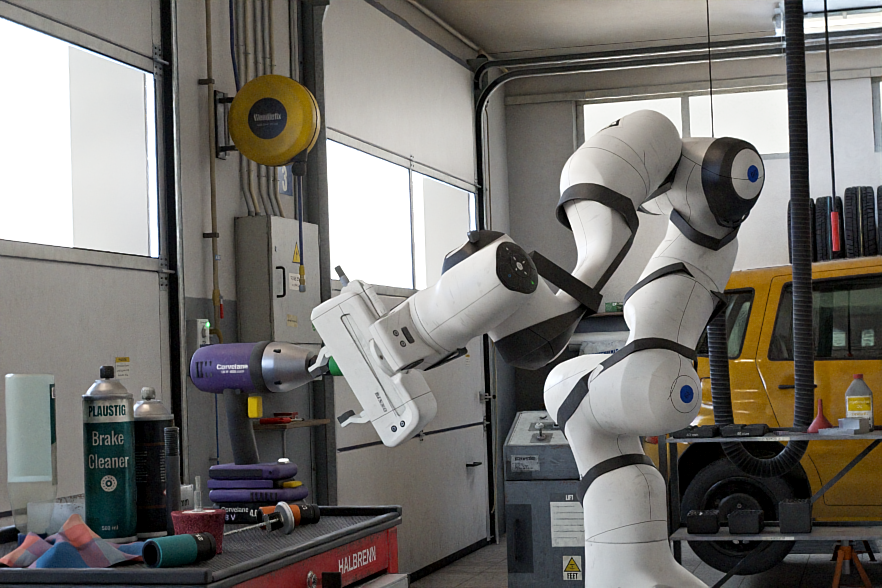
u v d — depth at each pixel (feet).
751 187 6.993
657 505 6.855
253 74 22.837
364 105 27.125
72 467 16.873
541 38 35.416
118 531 6.787
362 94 27.045
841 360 25.061
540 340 6.367
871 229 33.854
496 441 34.463
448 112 32.477
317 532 7.045
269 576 6.129
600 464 6.891
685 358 6.805
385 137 28.210
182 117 20.424
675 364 6.688
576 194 6.725
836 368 25.061
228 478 7.595
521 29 34.373
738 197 6.976
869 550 29.549
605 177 6.717
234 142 21.277
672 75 37.324
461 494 32.137
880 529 20.367
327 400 24.549
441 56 32.140
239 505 7.540
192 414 20.318
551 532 19.759
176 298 19.440
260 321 21.757
